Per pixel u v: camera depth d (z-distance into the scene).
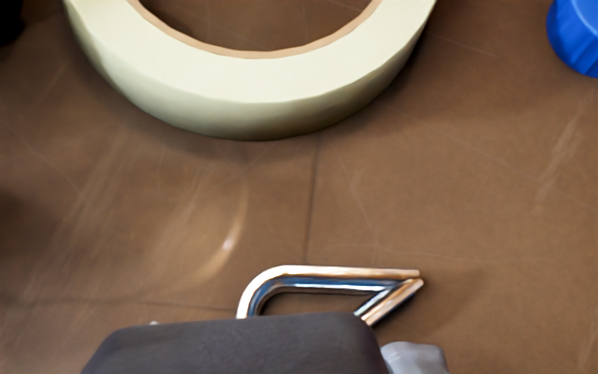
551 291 0.251
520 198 0.259
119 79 0.247
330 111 0.249
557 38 0.270
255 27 0.268
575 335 0.248
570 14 0.261
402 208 0.254
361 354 0.067
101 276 0.240
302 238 0.249
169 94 0.237
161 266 0.243
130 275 0.241
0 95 0.253
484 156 0.262
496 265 0.252
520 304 0.249
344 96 0.243
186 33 0.265
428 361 0.169
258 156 0.255
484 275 0.251
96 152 0.251
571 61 0.271
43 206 0.245
